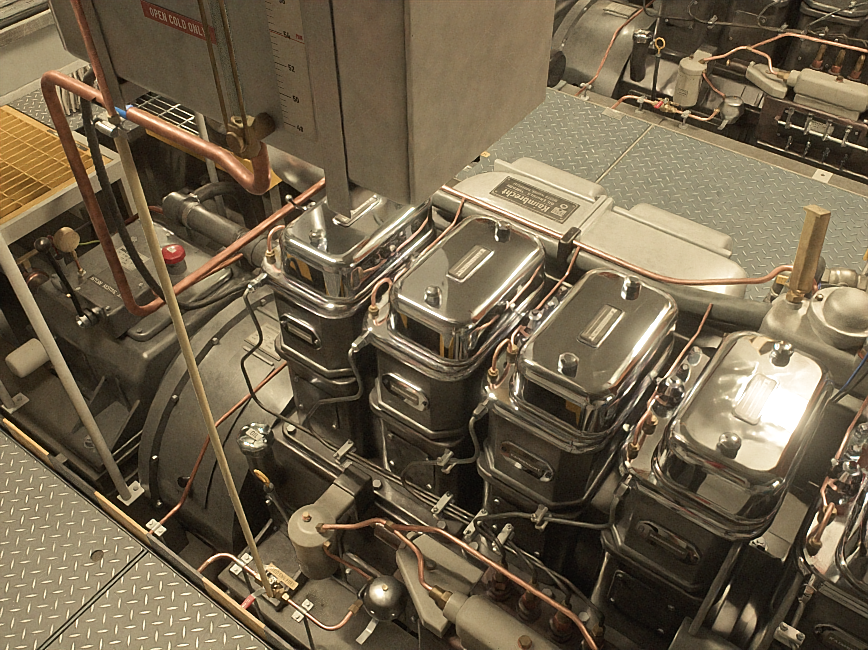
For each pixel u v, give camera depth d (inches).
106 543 62.68
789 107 107.23
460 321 50.50
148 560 61.66
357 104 22.49
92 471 84.11
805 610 44.78
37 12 62.84
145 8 25.75
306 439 71.94
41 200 93.22
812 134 106.59
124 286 54.83
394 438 62.43
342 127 23.40
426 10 20.14
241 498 75.11
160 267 35.59
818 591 42.61
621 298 51.68
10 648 57.01
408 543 57.95
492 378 51.55
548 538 57.58
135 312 56.72
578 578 62.02
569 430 48.41
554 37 128.46
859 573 41.28
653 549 49.77
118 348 83.20
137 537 63.14
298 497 72.41
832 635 43.85
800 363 47.75
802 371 47.31
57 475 67.07
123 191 102.61
